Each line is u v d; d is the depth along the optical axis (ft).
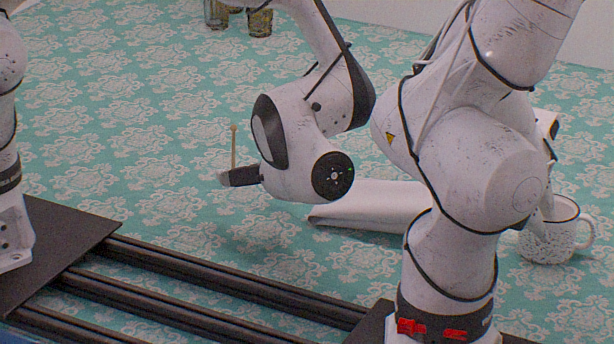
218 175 7.009
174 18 9.748
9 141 6.368
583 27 8.834
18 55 5.979
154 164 7.712
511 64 4.968
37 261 6.550
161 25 9.628
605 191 7.380
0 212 6.436
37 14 9.842
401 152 5.196
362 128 8.110
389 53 9.141
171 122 8.204
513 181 4.821
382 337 5.956
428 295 5.287
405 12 9.454
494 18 4.981
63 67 8.968
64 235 6.772
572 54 8.944
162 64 9.000
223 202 7.309
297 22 6.481
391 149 5.254
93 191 7.430
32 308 6.223
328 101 6.313
